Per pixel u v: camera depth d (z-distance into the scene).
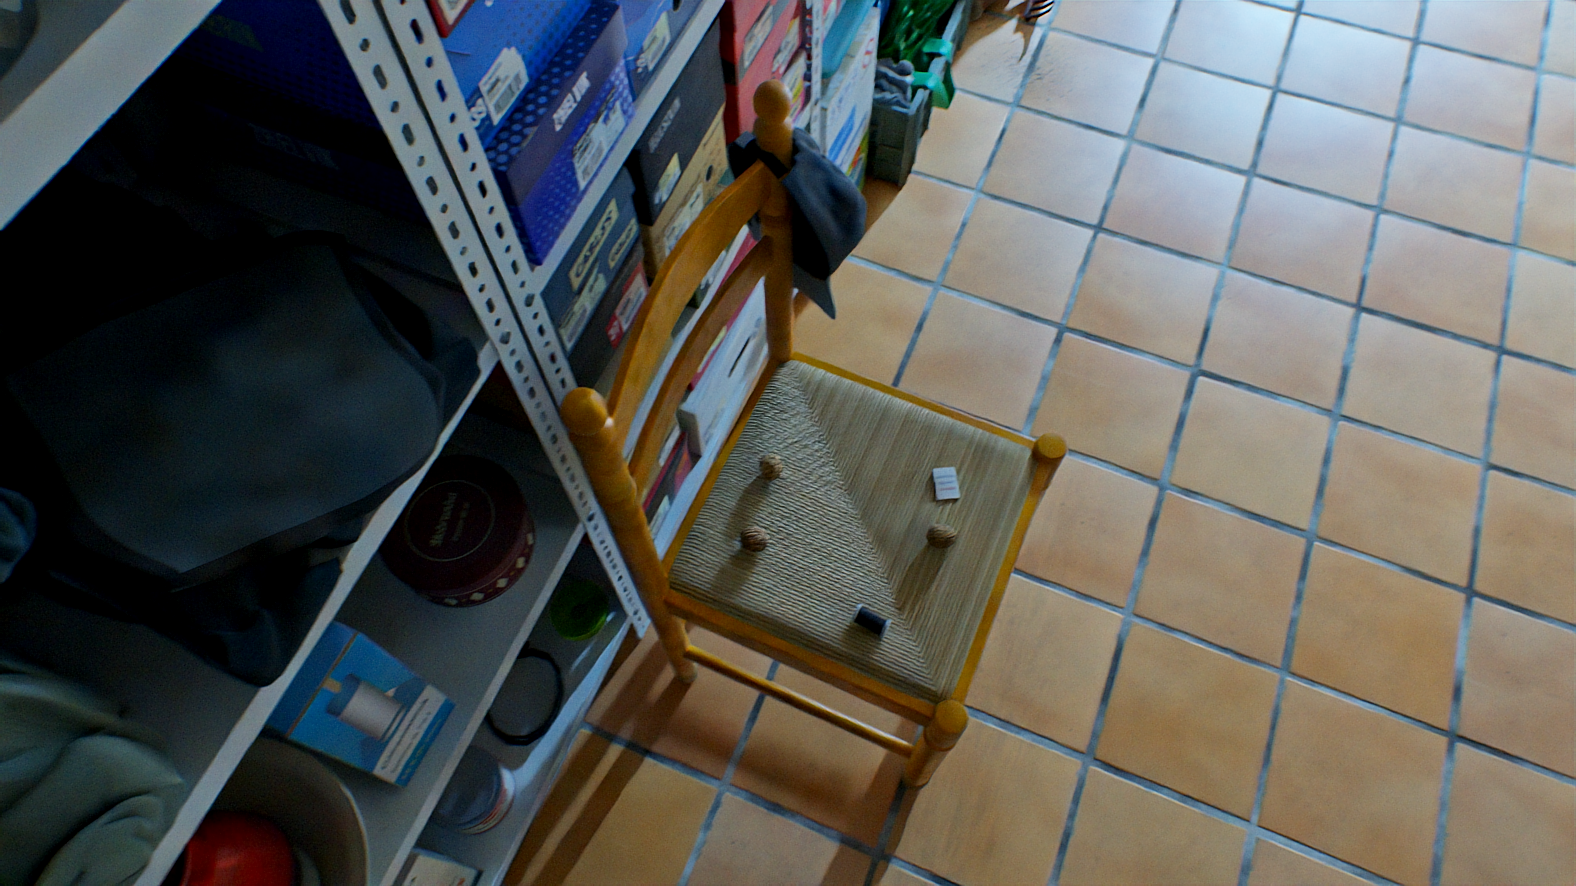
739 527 1.330
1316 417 1.907
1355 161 2.182
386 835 1.098
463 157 0.756
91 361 0.694
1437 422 1.901
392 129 0.671
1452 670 1.694
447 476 1.206
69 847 0.627
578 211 0.965
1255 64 2.311
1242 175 2.169
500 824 1.475
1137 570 1.775
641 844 1.579
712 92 1.213
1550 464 1.861
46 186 0.784
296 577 0.770
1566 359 1.959
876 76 2.019
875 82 2.001
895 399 1.420
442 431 0.844
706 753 1.640
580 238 1.017
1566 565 1.775
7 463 0.671
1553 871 1.559
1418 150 2.194
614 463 0.943
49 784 0.627
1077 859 1.566
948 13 2.333
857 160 2.017
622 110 0.975
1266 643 1.716
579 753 1.641
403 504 0.851
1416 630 1.725
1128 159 2.190
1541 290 2.030
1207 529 1.808
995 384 1.943
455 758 1.149
